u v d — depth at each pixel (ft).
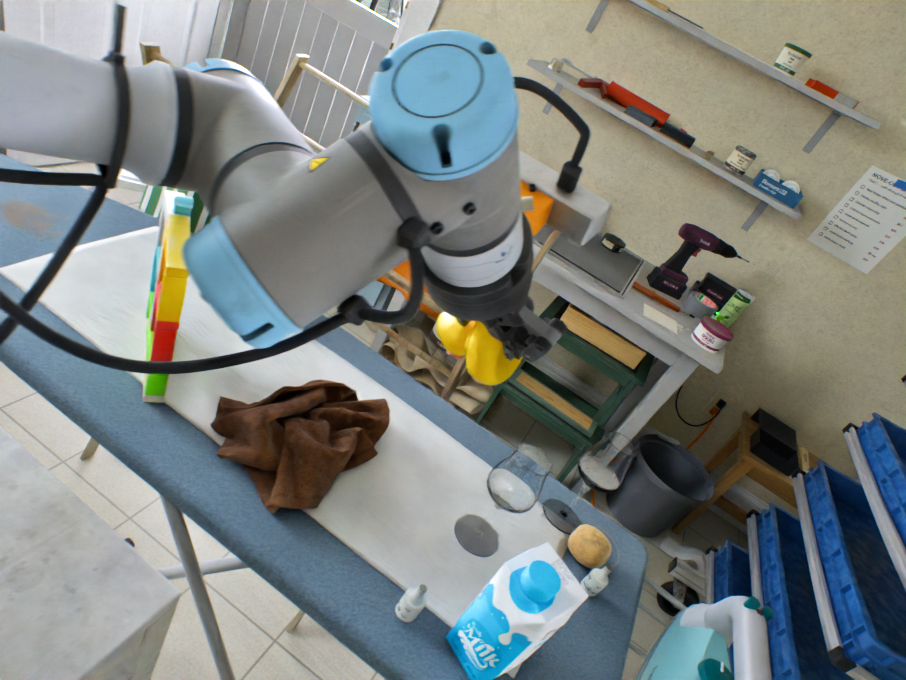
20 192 2.801
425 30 7.678
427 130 0.804
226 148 0.965
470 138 0.804
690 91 6.744
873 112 6.146
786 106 6.419
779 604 4.664
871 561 4.787
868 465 4.611
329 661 4.667
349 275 0.898
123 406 2.132
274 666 4.475
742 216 6.965
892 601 4.481
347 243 0.867
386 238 0.886
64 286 2.444
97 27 7.549
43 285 0.968
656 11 6.053
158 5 8.064
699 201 7.100
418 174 0.863
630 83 6.969
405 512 2.273
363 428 2.403
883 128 6.158
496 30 7.381
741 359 7.529
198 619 4.508
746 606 2.076
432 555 2.175
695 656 2.096
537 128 7.583
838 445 7.400
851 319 6.863
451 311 1.323
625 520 7.275
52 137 0.919
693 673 2.027
